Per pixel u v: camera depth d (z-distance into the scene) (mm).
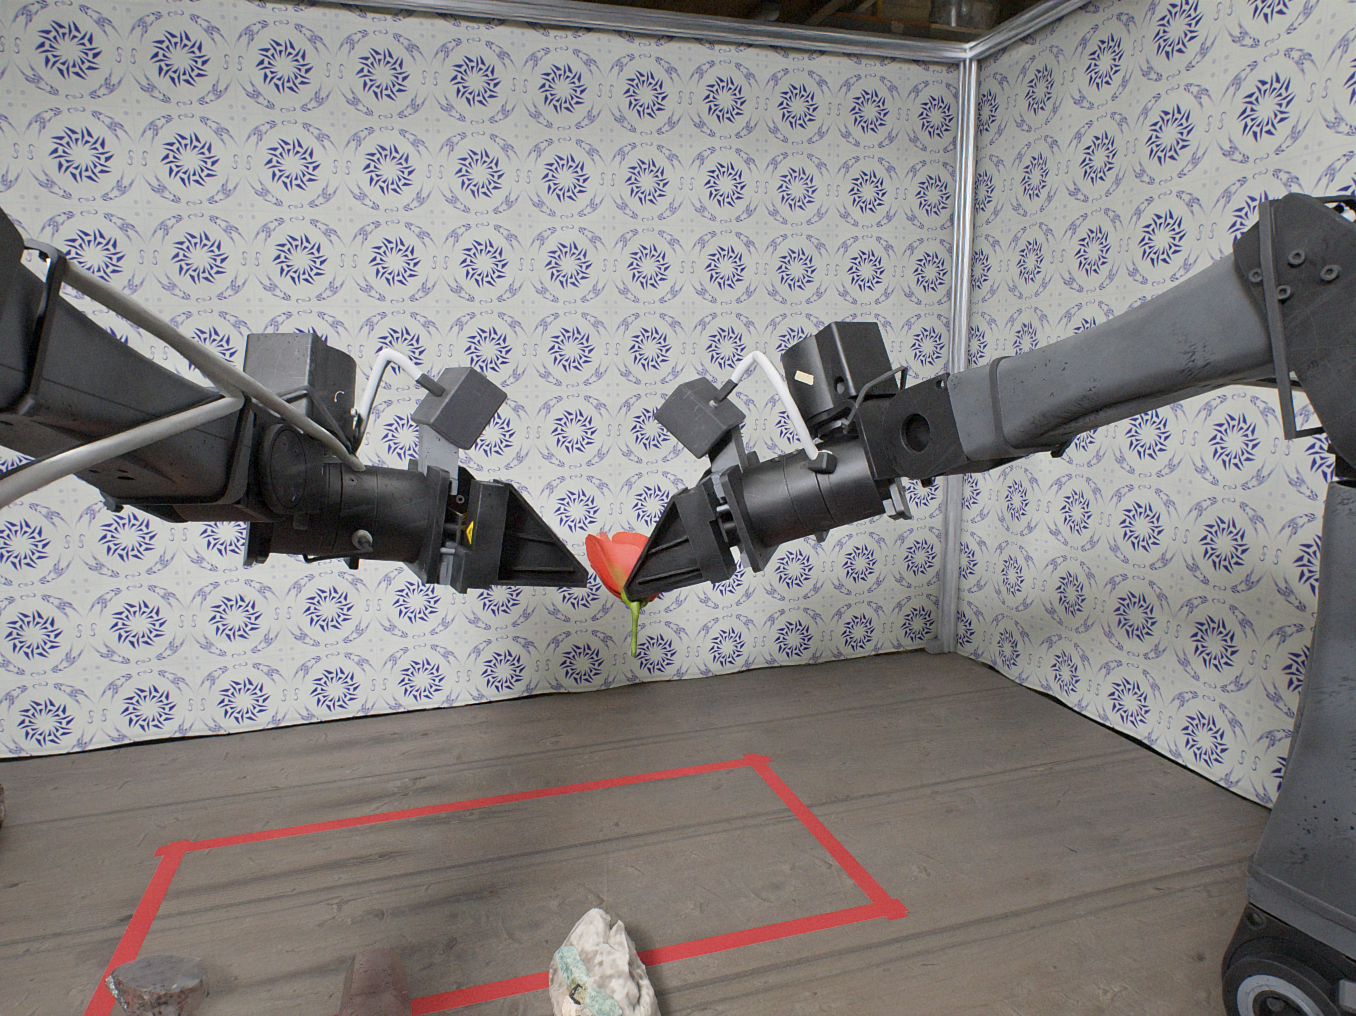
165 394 364
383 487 554
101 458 311
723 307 1117
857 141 1140
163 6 900
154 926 670
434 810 839
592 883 717
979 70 1145
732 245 1109
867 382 591
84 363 315
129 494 408
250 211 950
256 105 936
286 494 465
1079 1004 575
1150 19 893
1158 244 902
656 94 1059
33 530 936
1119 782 876
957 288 1187
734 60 1075
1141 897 688
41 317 289
